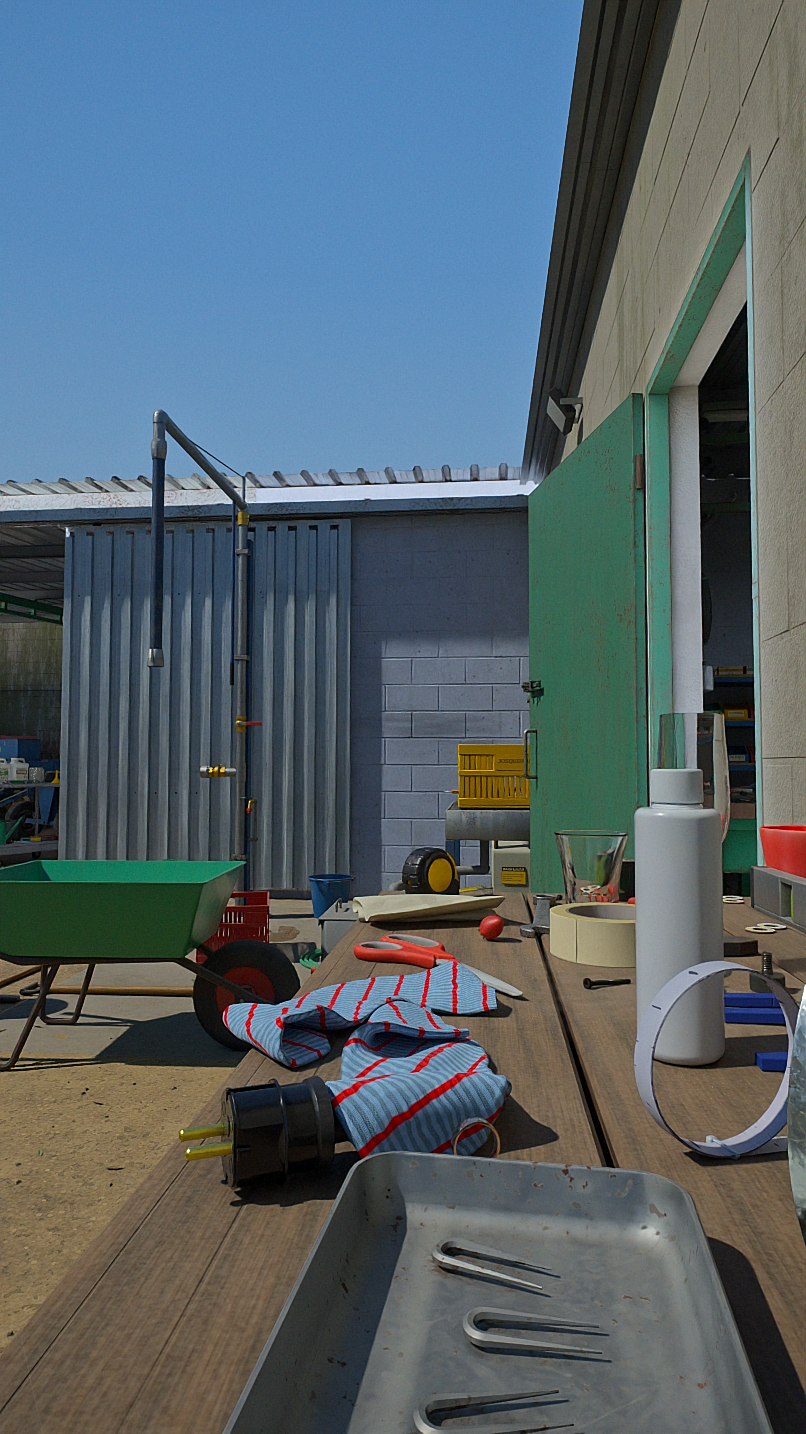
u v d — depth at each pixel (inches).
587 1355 9.74
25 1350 9.98
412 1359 9.67
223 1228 12.62
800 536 51.42
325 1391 9.16
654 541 97.54
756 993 24.62
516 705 251.27
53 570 412.43
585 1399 9.06
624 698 101.11
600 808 107.78
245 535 224.61
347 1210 11.64
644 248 100.32
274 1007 21.26
